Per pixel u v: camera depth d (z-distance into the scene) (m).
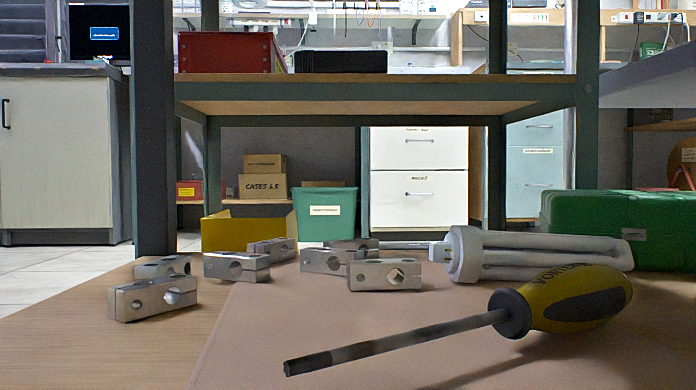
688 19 2.597
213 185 1.025
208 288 0.399
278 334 0.271
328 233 2.190
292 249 0.511
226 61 0.719
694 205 0.440
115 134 2.105
